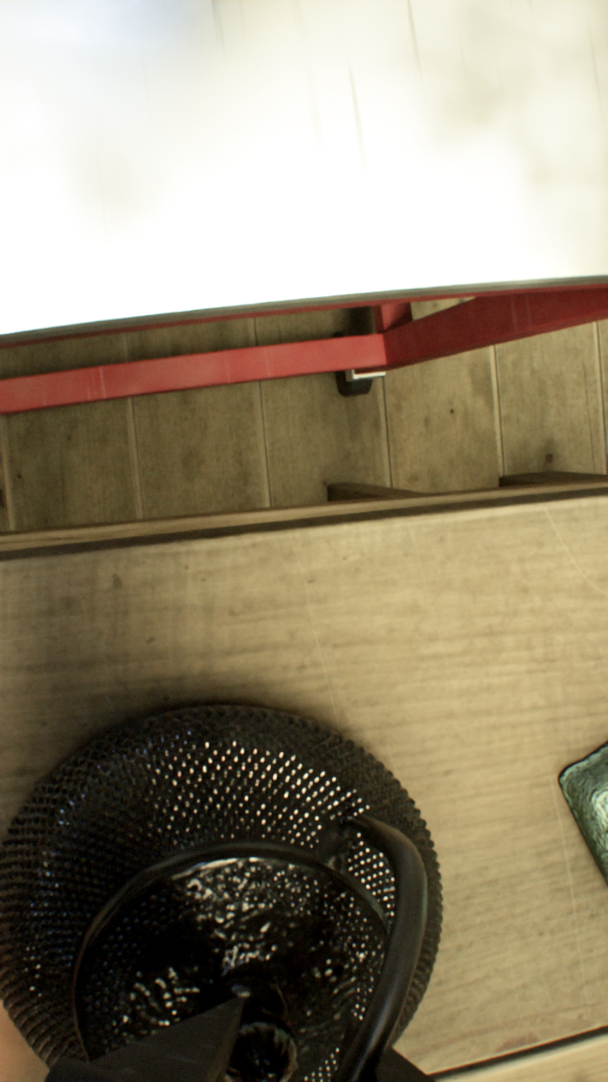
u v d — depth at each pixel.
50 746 0.268
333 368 0.841
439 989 0.305
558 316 0.529
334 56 0.296
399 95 0.302
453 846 0.300
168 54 0.284
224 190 0.292
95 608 0.268
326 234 0.301
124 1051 0.149
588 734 0.308
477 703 0.297
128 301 0.289
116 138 0.283
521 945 0.311
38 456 0.987
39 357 0.977
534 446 1.113
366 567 0.285
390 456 1.075
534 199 0.316
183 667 0.275
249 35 0.289
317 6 0.293
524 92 0.311
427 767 0.295
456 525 0.290
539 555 0.297
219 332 1.017
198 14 0.284
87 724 0.270
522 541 0.295
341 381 1.028
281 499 1.050
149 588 0.271
